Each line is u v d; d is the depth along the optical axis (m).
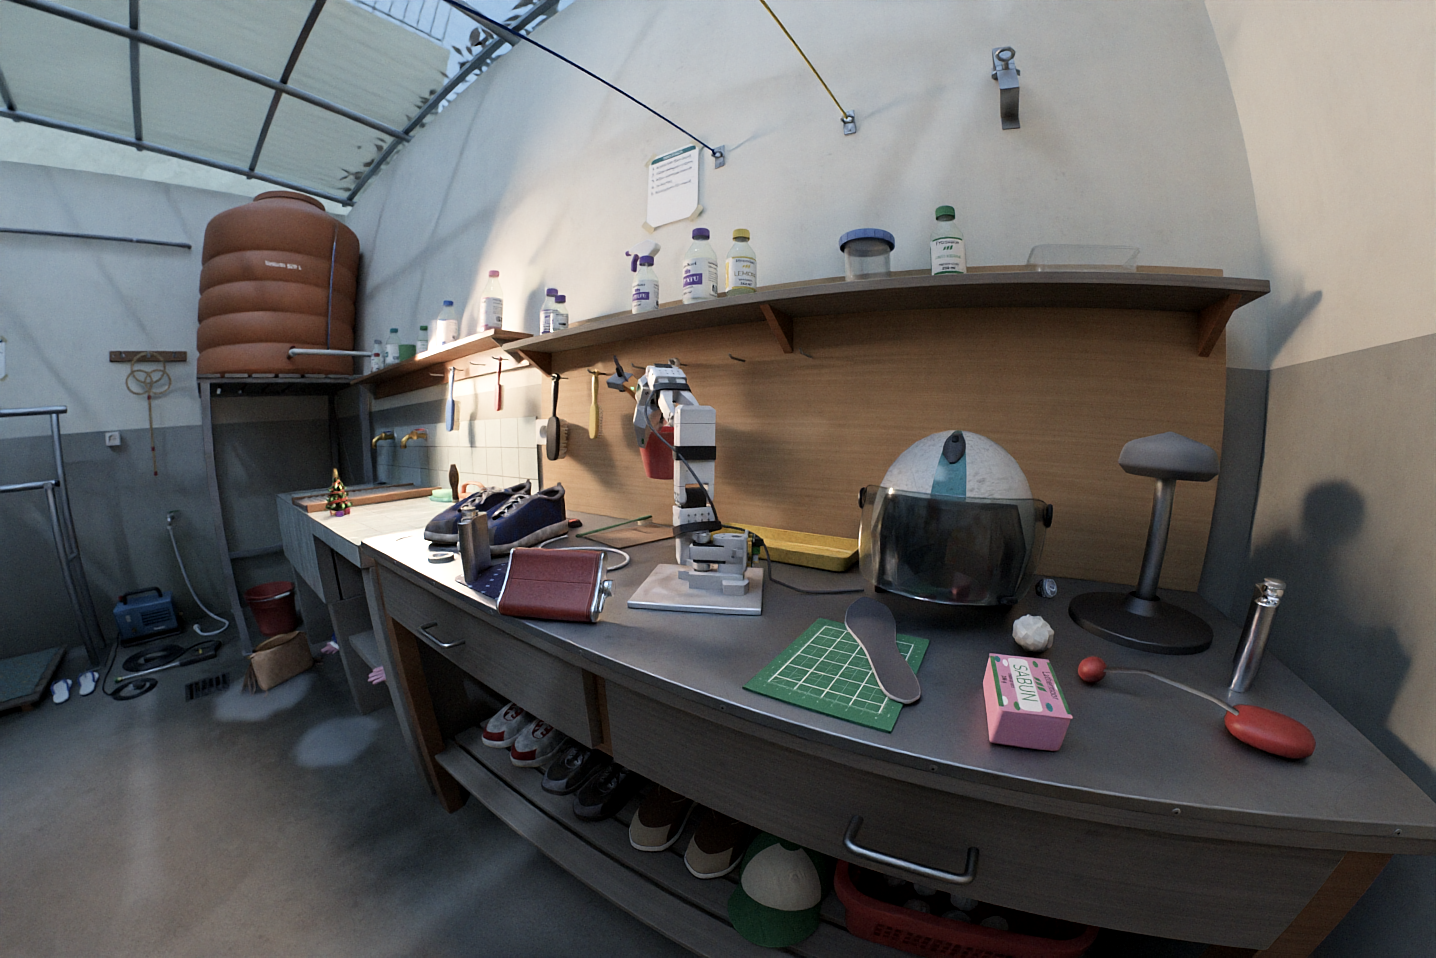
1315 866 0.129
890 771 0.292
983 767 0.257
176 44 0.715
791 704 0.353
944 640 0.456
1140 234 0.500
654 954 0.645
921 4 0.567
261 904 0.541
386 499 1.454
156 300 1.423
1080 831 0.228
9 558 0.912
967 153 0.613
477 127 1.332
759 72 0.770
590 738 0.496
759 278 0.863
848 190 0.737
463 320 1.456
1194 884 0.179
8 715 0.639
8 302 0.792
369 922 0.595
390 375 1.720
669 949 0.658
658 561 0.764
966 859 0.264
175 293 1.501
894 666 0.393
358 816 0.873
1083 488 0.605
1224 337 0.449
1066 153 0.528
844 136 0.716
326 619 1.804
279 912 0.541
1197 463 0.353
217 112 1.170
